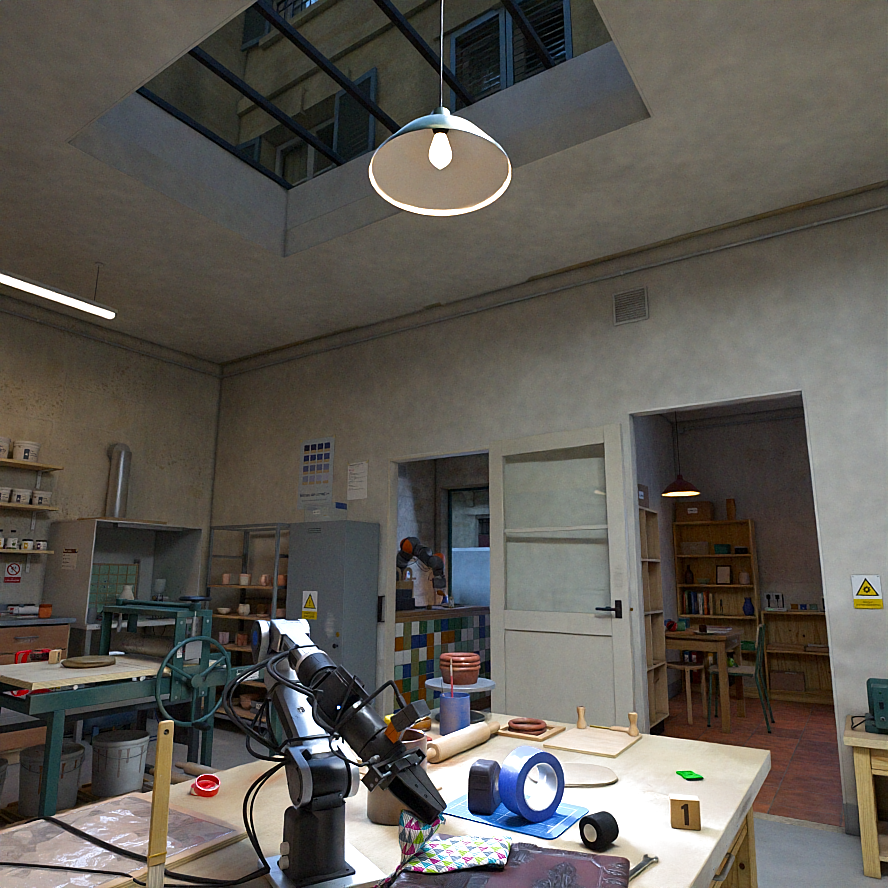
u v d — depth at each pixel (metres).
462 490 9.237
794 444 6.732
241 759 4.158
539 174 3.271
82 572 4.452
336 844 0.907
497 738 1.716
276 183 4.177
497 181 1.564
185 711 3.446
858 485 3.169
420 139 1.541
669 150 3.070
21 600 4.605
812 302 3.428
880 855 2.511
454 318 4.797
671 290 3.887
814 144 3.003
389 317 5.125
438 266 4.269
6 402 4.663
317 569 4.637
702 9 2.283
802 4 2.250
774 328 3.517
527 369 4.365
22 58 2.511
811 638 6.338
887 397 3.160
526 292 4.475
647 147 3.050
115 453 5.188
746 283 3.642
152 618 4.953
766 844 2.852
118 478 5.150
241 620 5.439
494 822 1.120
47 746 2.093
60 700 2.127
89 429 5.166
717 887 1.191
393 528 4.857
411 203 1.646
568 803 1.224
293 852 0.882
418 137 1.532
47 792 2.058
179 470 5.821
